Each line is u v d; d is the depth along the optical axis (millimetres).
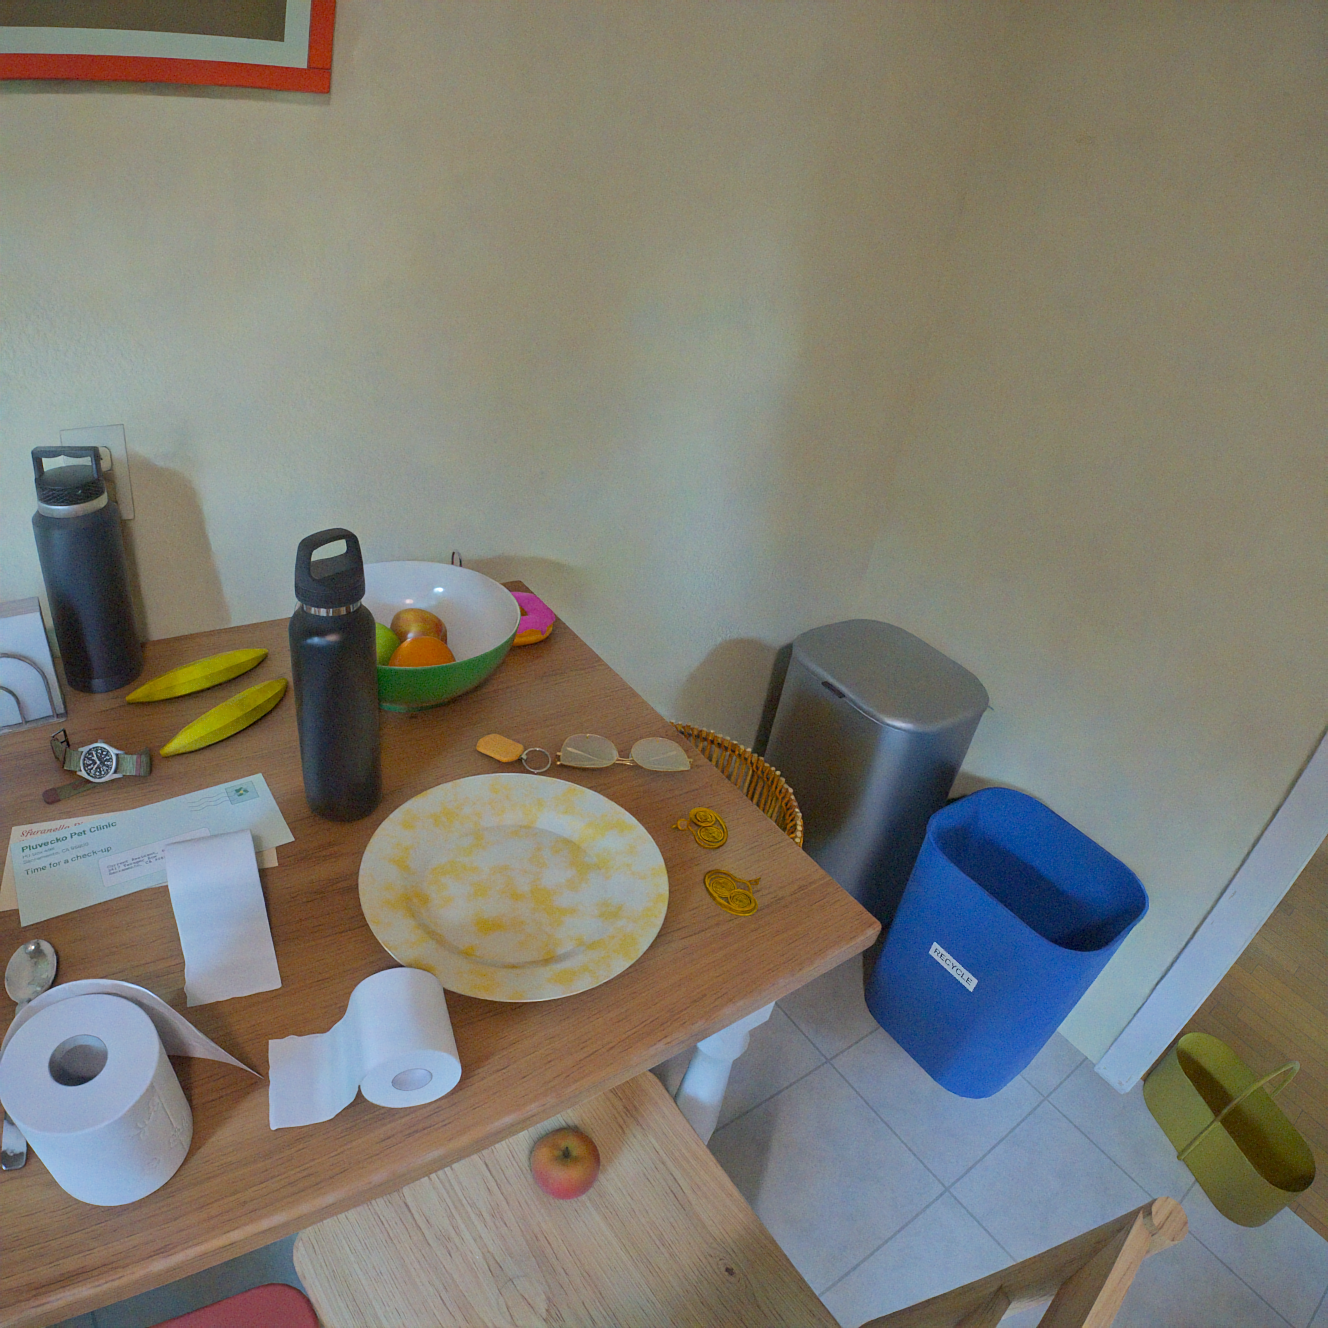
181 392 837
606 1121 824
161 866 646
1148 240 1132
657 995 632
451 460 1081
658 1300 668
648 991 635
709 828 812
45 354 731
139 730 790
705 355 1233
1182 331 1125
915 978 1399
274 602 1029
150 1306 872
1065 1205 1203
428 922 648
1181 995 1286
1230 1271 1095
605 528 1292
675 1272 693
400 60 787
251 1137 472
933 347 1507
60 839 644
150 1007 470
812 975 693
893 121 1199
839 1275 1082
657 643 1491
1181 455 1170
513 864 724
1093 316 1238
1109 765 1369
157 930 592
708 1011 626
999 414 1423
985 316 1401
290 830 716
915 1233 1149
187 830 687
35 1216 389
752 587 1566
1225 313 1066
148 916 602
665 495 1329
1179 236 1092
